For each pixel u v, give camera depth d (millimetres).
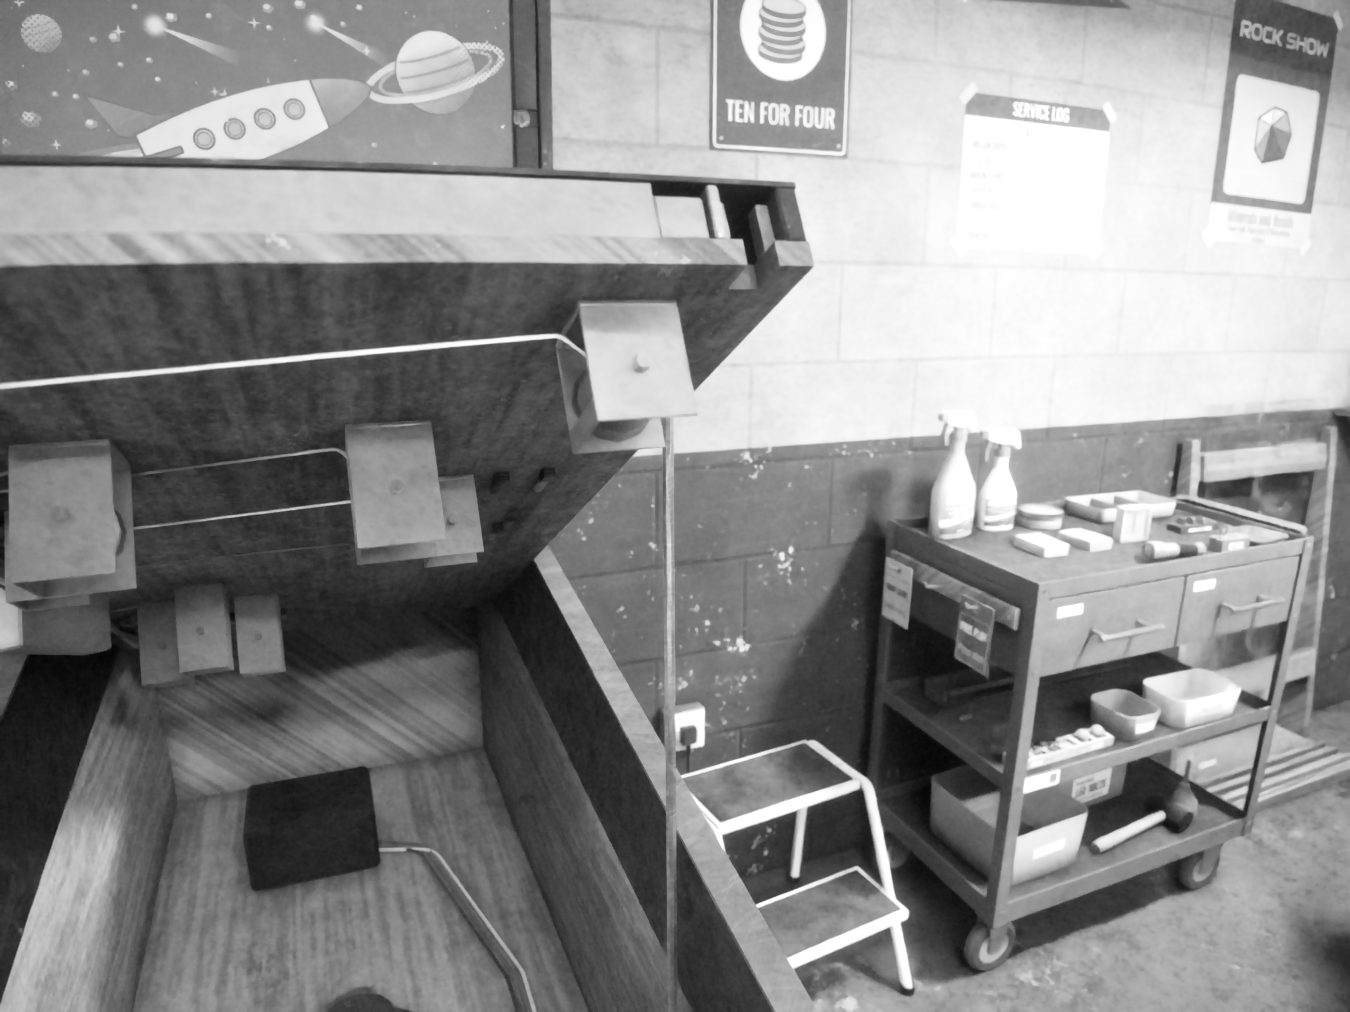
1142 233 2092
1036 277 2000
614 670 862
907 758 2211
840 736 2108
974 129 1842
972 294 1943
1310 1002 1694
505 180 377
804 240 425
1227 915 1952
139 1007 1023
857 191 1775
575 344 435
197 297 348
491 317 415
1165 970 1795
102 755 1035
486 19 1144
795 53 1653
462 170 371
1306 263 2349
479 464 643
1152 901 2006
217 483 578
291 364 425
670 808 641
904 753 2203
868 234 1809
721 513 1836
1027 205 1941
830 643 2028
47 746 845
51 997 764
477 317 413
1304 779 2414
